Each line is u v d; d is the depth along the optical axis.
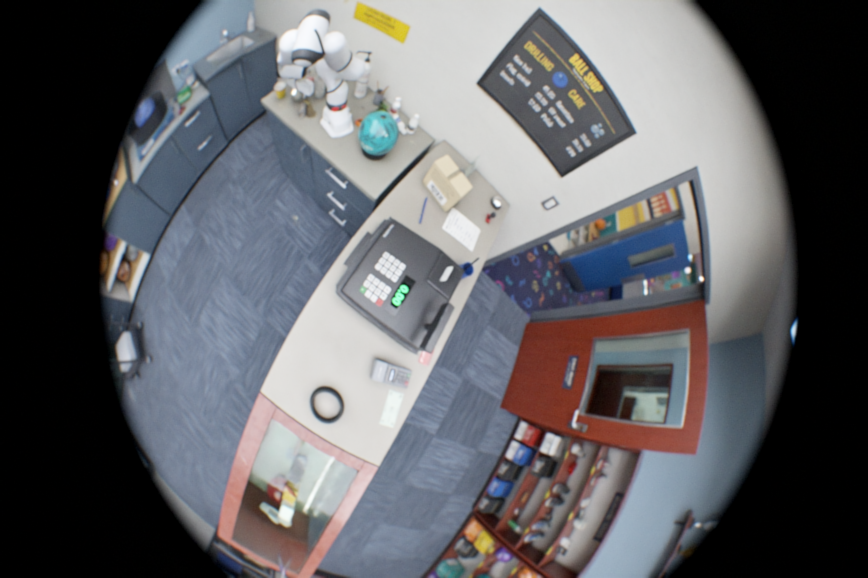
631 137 0.598
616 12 0.230
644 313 1.216
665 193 2.045
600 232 3.193
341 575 0.718
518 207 1.341
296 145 0.956
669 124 0.416
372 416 0.745
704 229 0.535
